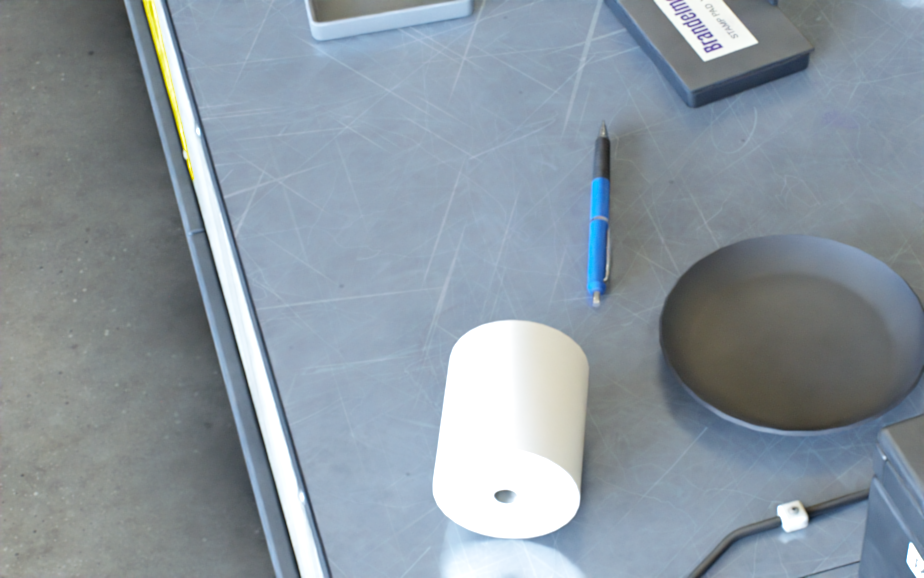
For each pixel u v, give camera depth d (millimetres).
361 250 1080
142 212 2548
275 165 1130
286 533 1400
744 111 1138
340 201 1107
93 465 2272
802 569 923
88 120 2675
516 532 940
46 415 2326
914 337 1000
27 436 2306
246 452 1452
